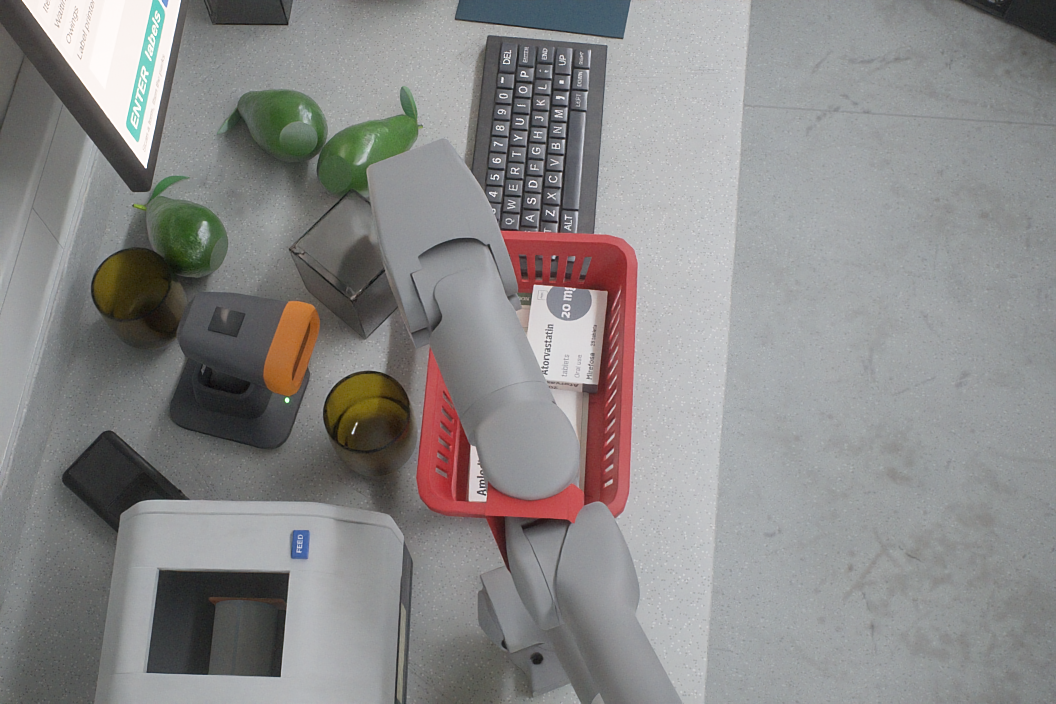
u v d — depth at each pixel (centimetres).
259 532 99.3
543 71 131.2
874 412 210.6
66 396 124.7
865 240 222.7
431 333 89.3
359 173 123.8
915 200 224.6
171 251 122.4
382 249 89.1
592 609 77.5
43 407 121.5
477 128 129.4
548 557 80.4
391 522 102.1
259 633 106.6
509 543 82.2
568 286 122.3
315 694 94.6
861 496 205.5
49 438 123.1
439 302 88.3
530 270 121.0
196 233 122.0
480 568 113.7
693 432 116.4
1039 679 191.9
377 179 89.7
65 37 88.5
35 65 87.5
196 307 107.1
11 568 118.2
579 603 78.2
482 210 89.1
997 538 200.6
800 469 208.3
